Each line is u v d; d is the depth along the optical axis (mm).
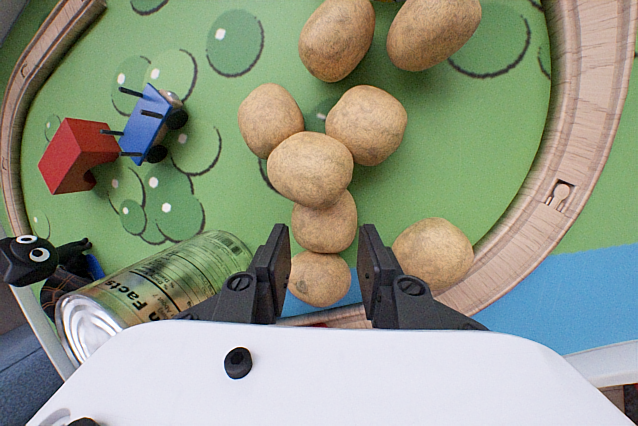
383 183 156
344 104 120
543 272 142
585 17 98
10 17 205
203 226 200
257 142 135
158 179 202
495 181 139
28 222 279
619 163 116
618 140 114
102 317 91
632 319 131
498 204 141
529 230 129
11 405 291
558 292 142
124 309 91
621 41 98
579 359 141
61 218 255
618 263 127
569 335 145
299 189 108
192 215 201
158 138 178
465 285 146
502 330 157
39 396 323
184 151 189
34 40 195
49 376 346
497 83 126
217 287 142
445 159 144
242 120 136
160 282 114
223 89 169
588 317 139
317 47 108
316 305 137
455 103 135
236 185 184
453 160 142
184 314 65
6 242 172
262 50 156
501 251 136
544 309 146
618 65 100
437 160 145
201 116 178
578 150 113
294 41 149
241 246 187
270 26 151
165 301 108
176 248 150
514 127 129
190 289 124
